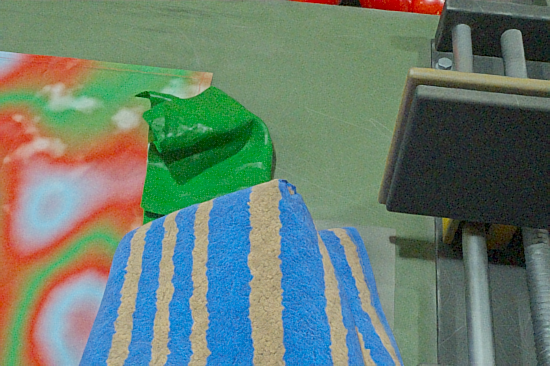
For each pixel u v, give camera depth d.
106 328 0.421
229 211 0.448
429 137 0.403
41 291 0.479
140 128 0.571
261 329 0.405
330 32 0.650
